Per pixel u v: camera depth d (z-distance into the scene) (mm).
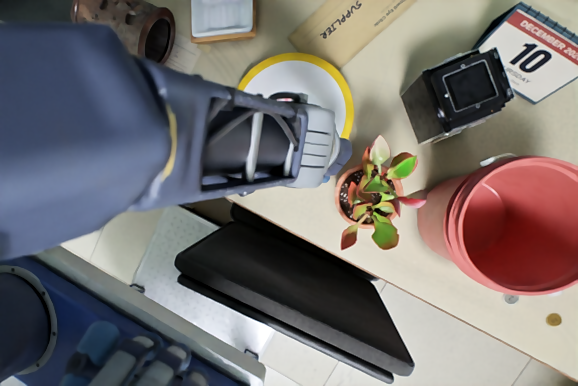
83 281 504
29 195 102
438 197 539
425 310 1341
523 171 465
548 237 487
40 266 507
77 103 113
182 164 151
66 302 466
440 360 1345
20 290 451
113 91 119
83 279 503
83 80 117
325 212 657
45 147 102
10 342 415
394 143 621
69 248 1651
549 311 591
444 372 1346
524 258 507
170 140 128
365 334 551
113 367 164
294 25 639
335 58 626
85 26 128
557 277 429
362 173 561
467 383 1331
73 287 496
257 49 657
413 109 565
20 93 105
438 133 508
